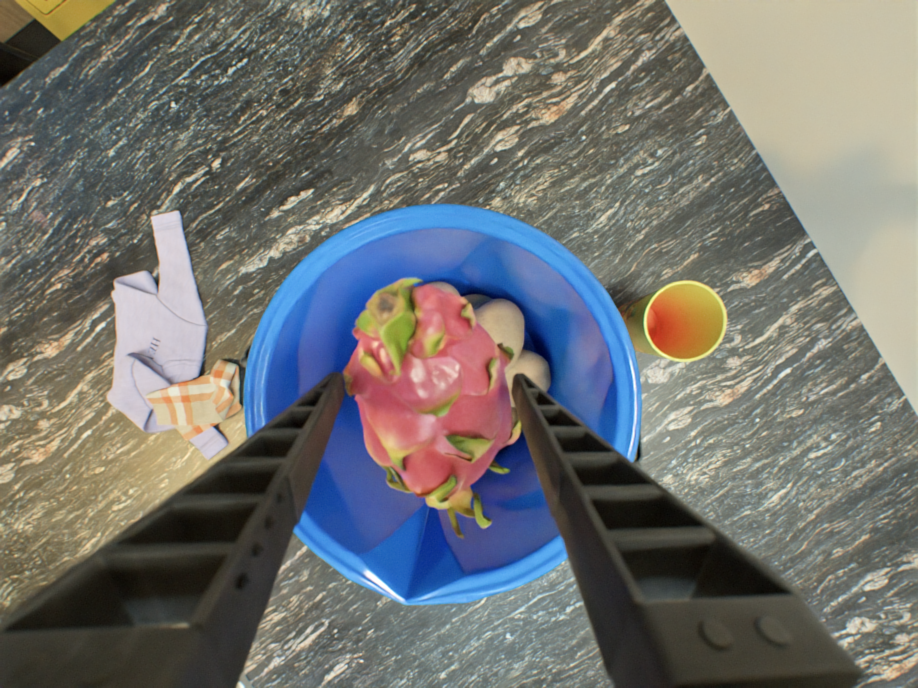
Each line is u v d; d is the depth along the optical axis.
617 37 0.491
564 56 0.496
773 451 0.506
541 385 0.412
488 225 0.251
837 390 0.498
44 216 0.543
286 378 0.290
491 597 0.536
